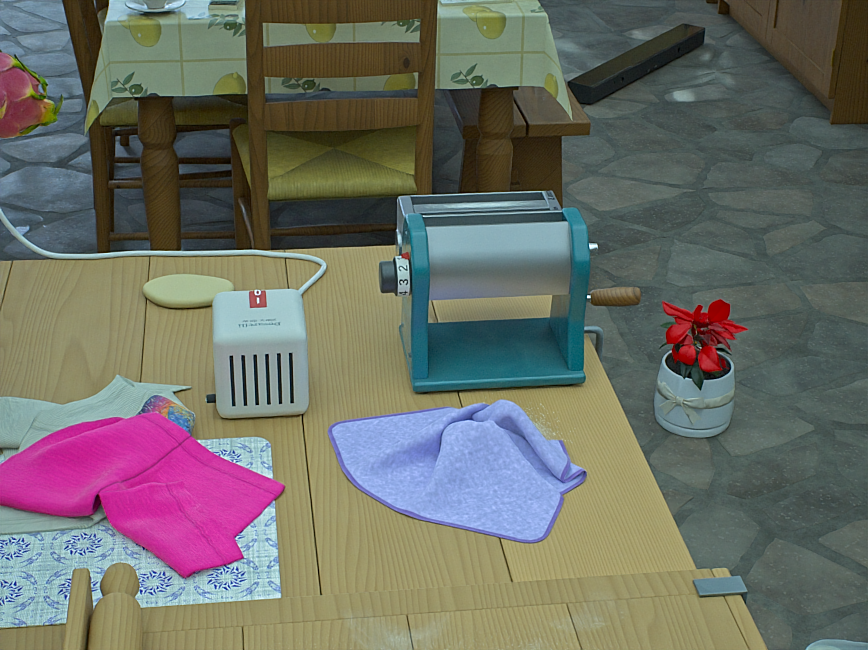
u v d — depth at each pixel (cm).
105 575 125.9
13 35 534.1
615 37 544.7
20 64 138.0
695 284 369.4
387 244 386.8
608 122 467.6
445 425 151.9
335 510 144.3
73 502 140.4
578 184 423.6
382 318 179.0
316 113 294.0
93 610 126.6
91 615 124.9
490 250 160.6
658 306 358.8
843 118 468.9
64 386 163.8
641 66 502.1
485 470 148.6
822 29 469.2
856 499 289.2
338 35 300.8
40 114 140.9
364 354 171.3
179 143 445.4
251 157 299.1
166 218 320.1
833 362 336.3
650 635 125.6
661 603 129.4
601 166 436.2
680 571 133.4
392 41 289.6
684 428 306.8
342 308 181.1
